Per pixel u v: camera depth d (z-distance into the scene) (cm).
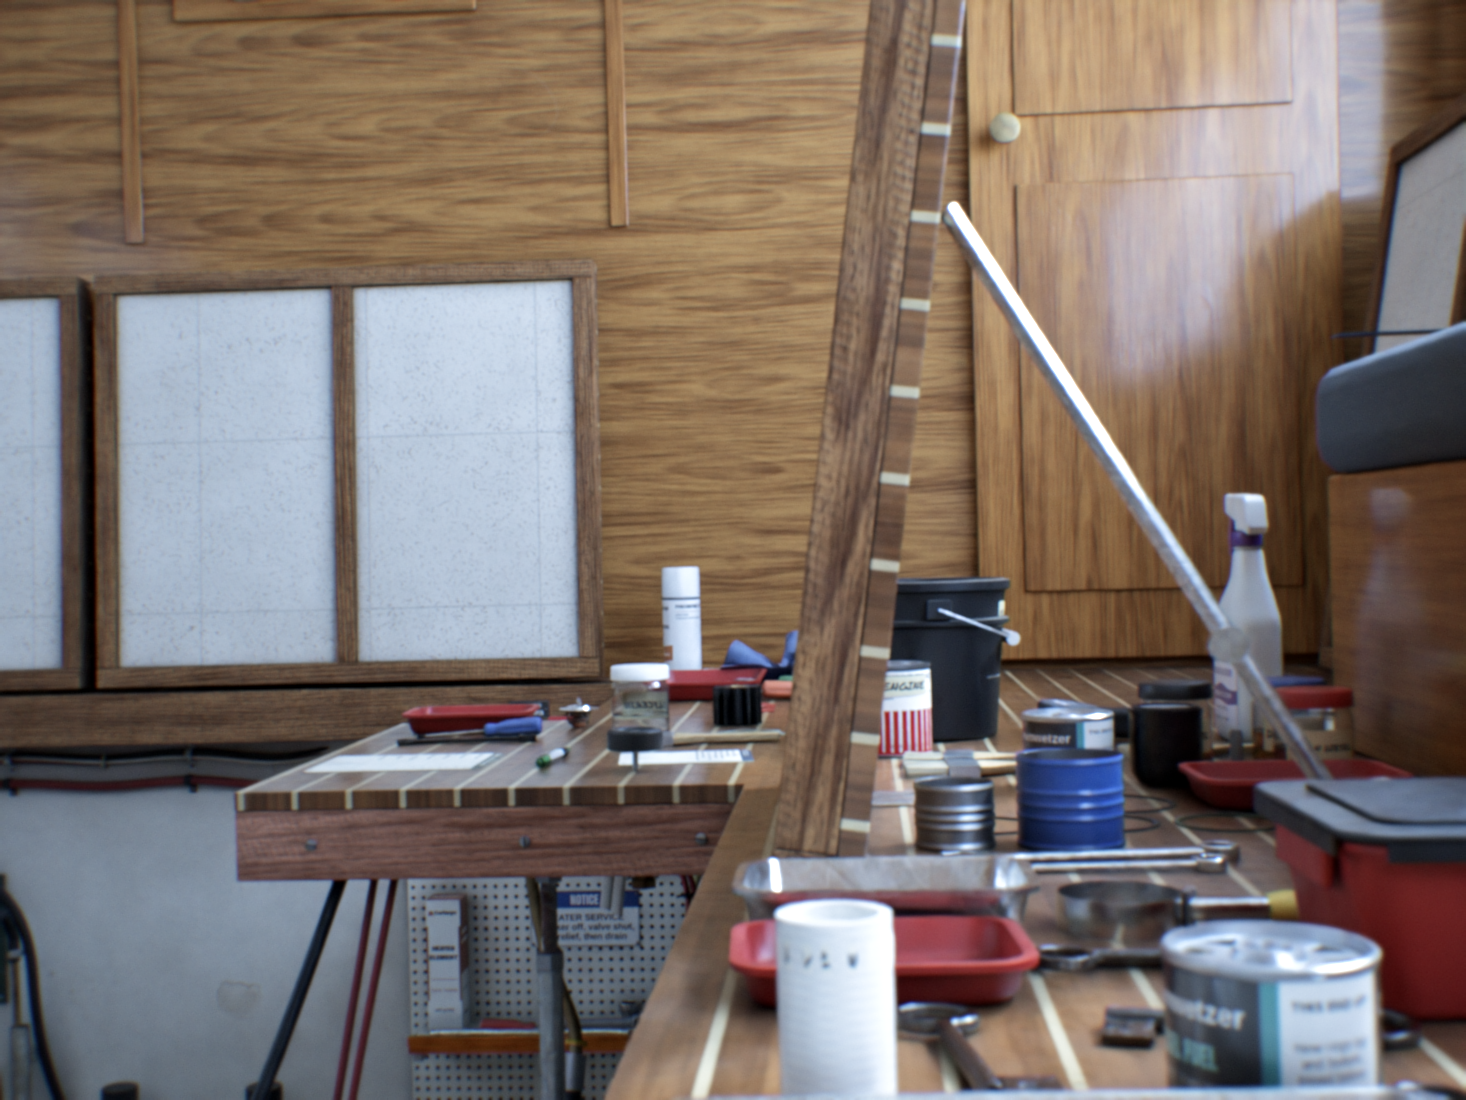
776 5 325.0
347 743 331.8
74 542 322.7
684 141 326.4
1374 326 294.0
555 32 327.9
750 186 325.6
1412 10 317.0
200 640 321.4
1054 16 317.3
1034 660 322.6
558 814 182.5
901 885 114.4
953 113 322.9
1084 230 317.2
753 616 326.2
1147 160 317.0
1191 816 152.9
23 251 335.4
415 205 330.0
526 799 182.7
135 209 333.0
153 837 334.5
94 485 334.8
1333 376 192.7
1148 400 316.7
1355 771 166.2
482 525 318.6
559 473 318.0
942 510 323.6
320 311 322.5
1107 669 317.4
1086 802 137.1
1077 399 116.5
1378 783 101.1
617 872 182.1
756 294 325.7
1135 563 317.1
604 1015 326.9
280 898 332.9
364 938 189.5
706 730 232.6
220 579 321.6
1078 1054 84.7
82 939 335.6
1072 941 107.9
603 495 328.0
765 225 325.4
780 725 236.4
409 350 321.0
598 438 320.9
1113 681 291.9
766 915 105.8
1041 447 318.1
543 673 315.4
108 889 335.2
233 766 333.3
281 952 333.0
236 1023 333.7
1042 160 318.3
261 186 332.1
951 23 114.6
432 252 329.9
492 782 187.1
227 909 333.6
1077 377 317.5
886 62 114.9
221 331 323.6
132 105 332.8
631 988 326.5
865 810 115.4
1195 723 170.6
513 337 319.7
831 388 115.3
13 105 335.3
